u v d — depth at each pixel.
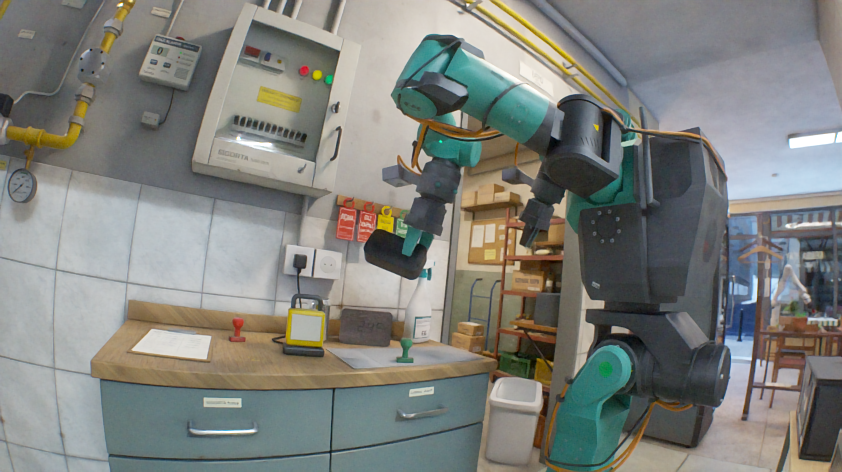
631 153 0.575
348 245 1.099
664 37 1.941
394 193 1.215
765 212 4.664
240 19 0.780
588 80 2.179
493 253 4.542
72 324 0.586
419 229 0.763
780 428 1.765
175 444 0.454
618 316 0.612
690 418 1.867
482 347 4.082
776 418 1.970
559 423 0.666
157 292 0.745
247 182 0.900
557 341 1.958
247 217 0.912
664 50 2.072
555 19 1.955
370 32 1.182
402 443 0.740
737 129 2.841
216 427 0.506
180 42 0.753
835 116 1.982
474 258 4.810
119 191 0.694
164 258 0.764
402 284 1.212
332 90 0.948
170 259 0.774
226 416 0.521
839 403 0.506
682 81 2.368
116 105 0.682
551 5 1.910
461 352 0.982
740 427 1.984
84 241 0.628
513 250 4.283
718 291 1.928
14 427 0.404
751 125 2.685
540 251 3.543
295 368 0.635
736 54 1.847
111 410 0.393
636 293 0.568
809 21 1.248
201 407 0.496
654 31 1.914
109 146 0.675
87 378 0.591
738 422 2.089
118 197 0.692
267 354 0.694
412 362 0.801
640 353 0.566
